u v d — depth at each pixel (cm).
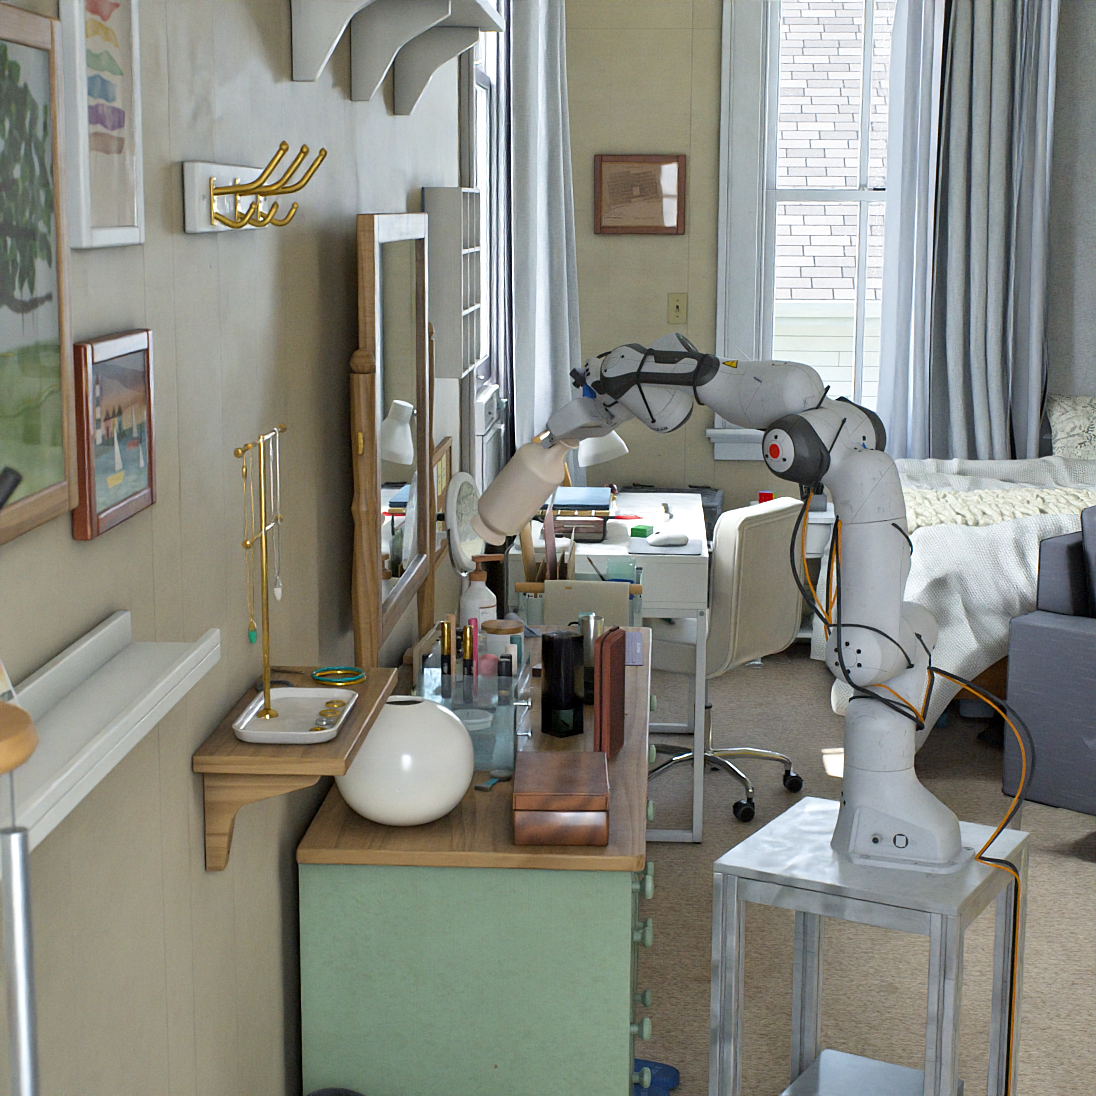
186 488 206.0
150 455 184.8
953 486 664.1
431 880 259.8
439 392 439.5
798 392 302.2
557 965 260.8
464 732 267.5
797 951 332.1
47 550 159.5
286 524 261.6
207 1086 220.0
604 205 722.5
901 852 296.9
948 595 567.9
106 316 175.4
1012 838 309.6
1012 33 697.6
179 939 205.9
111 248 176.7
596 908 259.1
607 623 449.4
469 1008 262.6
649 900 469.6
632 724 320.8
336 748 212.6
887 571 292.7
